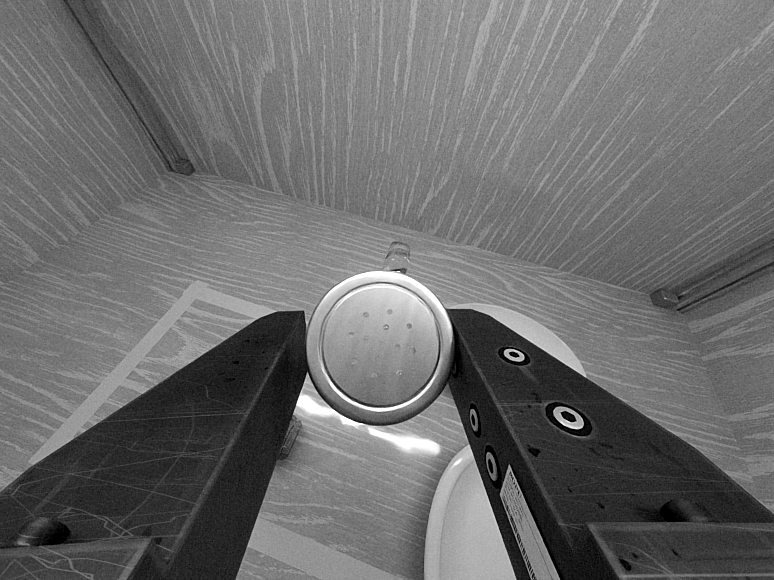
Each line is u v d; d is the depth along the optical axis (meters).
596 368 0.480
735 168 0.381
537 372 0.070
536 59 0.354
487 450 0.064
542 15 0.324
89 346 0.435
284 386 0.079
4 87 0.428
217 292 0.510
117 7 0.463
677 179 0.410
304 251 0.585
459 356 0.086
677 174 0.406
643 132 0.379
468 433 0.078
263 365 0.072
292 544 0.321
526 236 0.568
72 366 0.416
